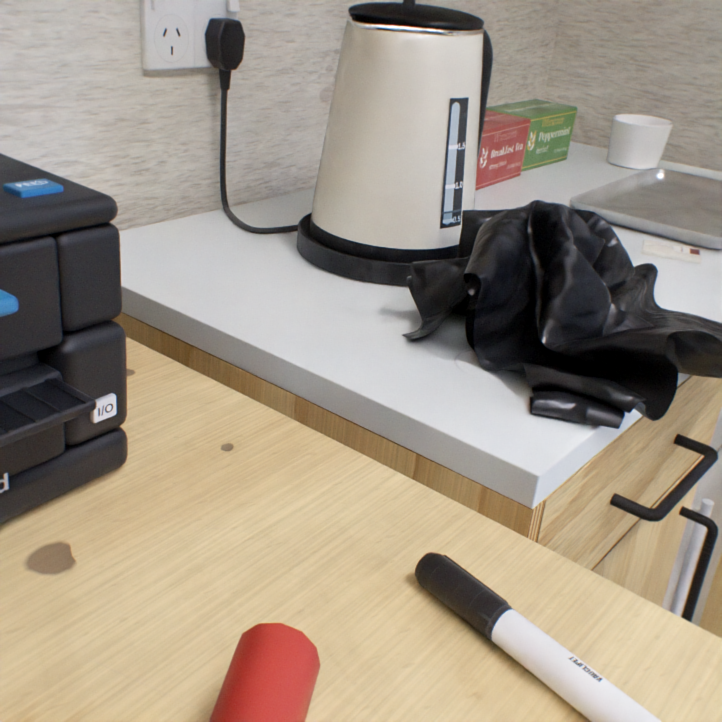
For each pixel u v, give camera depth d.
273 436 0.549
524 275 0.672
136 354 0.632
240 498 0.488
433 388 0.627
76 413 0.413
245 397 0.590
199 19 0.869
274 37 0.966
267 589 0.425
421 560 0.431
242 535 0.459
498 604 0.404
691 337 0.635
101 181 0.852
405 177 0.774
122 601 0.410
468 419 0.592
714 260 0.950
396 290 0.793
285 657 0.331
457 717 0.369
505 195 1.121
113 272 0.445
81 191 0.433
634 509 0.673
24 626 0.393
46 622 0.396
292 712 0.316
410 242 0.795
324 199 0.817
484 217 0.763
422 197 0.782
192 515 0.471
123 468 0.504
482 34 0.781
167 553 0.442
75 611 0.403
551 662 0.381
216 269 0.797
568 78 1.462
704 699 0.394
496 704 0.377
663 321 0.759
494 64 1.339
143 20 0.825
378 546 0.461
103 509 0.469
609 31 1.404
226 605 0.413
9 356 0.416
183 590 0.420
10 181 0.435
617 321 0.688
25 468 0.441
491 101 1.369
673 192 1.189
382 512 0.488
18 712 0.354
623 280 0.711
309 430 0.559
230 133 0.961
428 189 0.781
